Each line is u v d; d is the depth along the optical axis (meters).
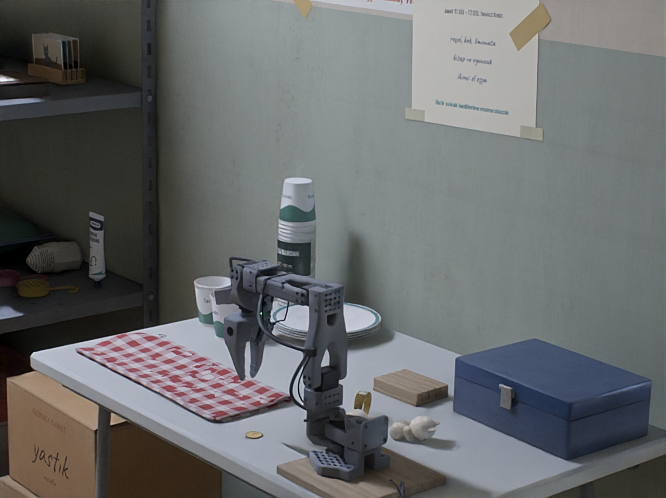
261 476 2.180
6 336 4.094
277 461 2.217
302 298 2.151
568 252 2.521
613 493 2.522
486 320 2.691
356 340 2.767
